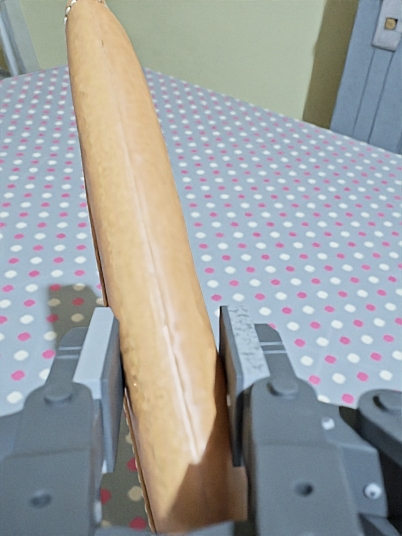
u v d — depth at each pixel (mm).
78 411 93
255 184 587
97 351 114
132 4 1387
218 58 1313
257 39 1233
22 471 72
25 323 384
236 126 713
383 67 926
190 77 1384
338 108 994
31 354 361
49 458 74
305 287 450
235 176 598
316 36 1153
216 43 1298
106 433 108
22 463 73
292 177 610
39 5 1420
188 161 616
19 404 328
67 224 489
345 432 96
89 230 485
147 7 1365
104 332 123
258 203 555
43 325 384
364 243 514
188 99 776
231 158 634
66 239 471
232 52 1284
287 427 89
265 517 65
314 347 394
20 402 329
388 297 450
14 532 62
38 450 83
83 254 456
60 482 70
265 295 436
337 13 1107
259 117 747
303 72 1206
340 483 70
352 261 487
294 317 418
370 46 918
